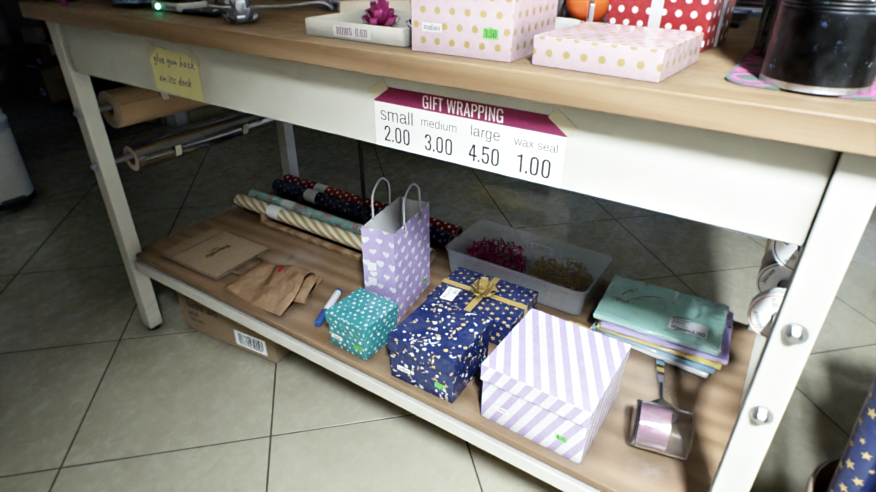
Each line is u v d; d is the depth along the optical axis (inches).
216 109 139.37
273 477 47.05
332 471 47.63
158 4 41.71
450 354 39.49
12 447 49.57
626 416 39.93
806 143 19.62
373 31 29.99
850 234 21.05
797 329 23.49
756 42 27.35
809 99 20.53
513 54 26.12
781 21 21.26
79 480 46.64
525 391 36.14
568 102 23.84
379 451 49.51
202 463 48.24
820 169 21.06
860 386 57.20
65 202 94.61
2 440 50.25
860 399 55.58
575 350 38.78
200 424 52.07
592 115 25.09
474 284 49.28
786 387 24.90
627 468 36.02
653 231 87.00
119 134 126.73
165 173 106.39
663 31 26.27
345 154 116.38
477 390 42.10
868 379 58.12
